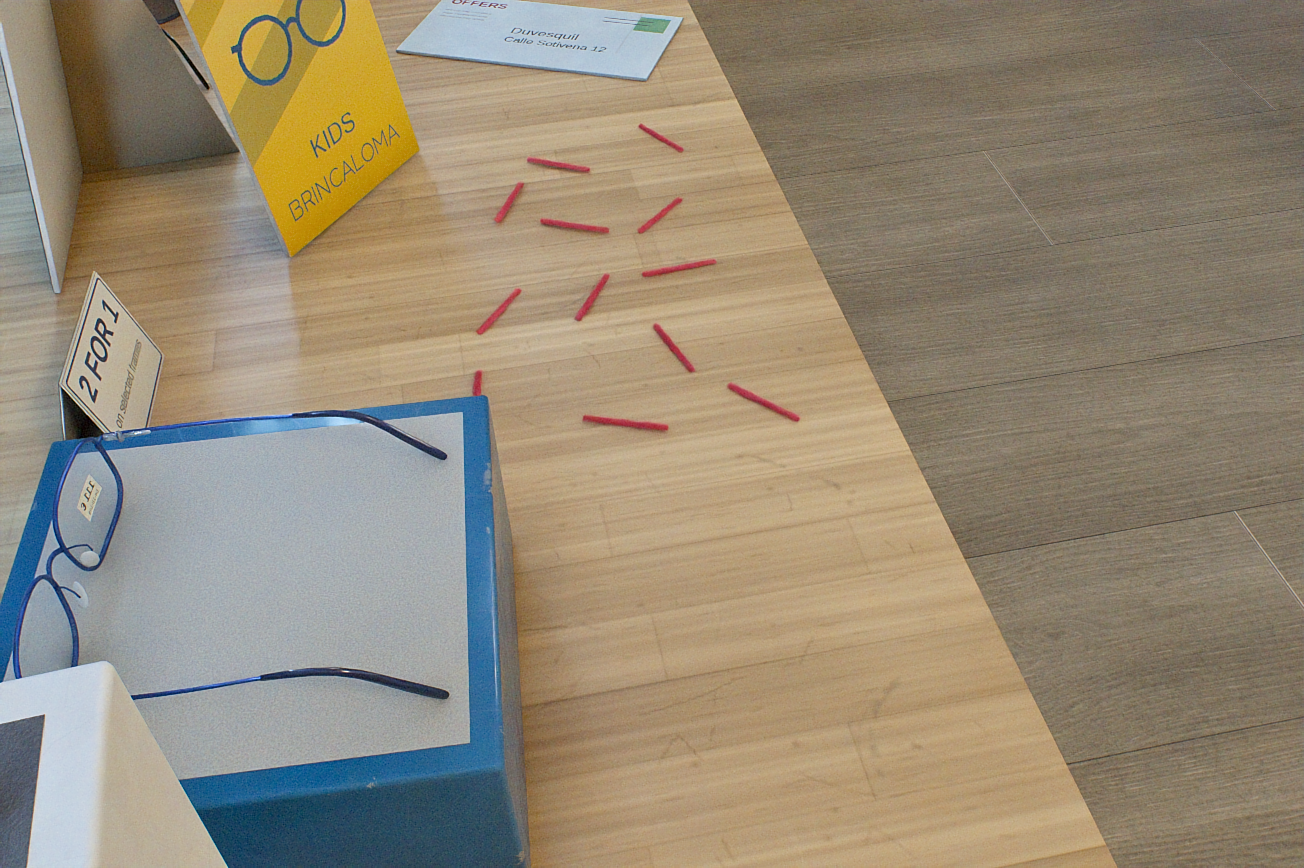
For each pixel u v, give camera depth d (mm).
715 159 909
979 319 1485
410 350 764
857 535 644
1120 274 1538
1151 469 1299
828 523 650
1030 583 1196
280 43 794
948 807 532
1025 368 1419
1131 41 1968
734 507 661
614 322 777
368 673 439
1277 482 1279
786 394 723
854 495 664
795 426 704
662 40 1038
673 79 996
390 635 481
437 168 913
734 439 698
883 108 1846
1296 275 1525
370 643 479
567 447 698
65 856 224
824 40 2006
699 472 680
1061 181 1690
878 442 692
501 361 753
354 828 453
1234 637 1143
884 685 577
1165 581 1192
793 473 677
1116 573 1201
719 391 727
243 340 776
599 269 817
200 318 794
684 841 525
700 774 547
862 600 613
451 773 438
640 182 890
